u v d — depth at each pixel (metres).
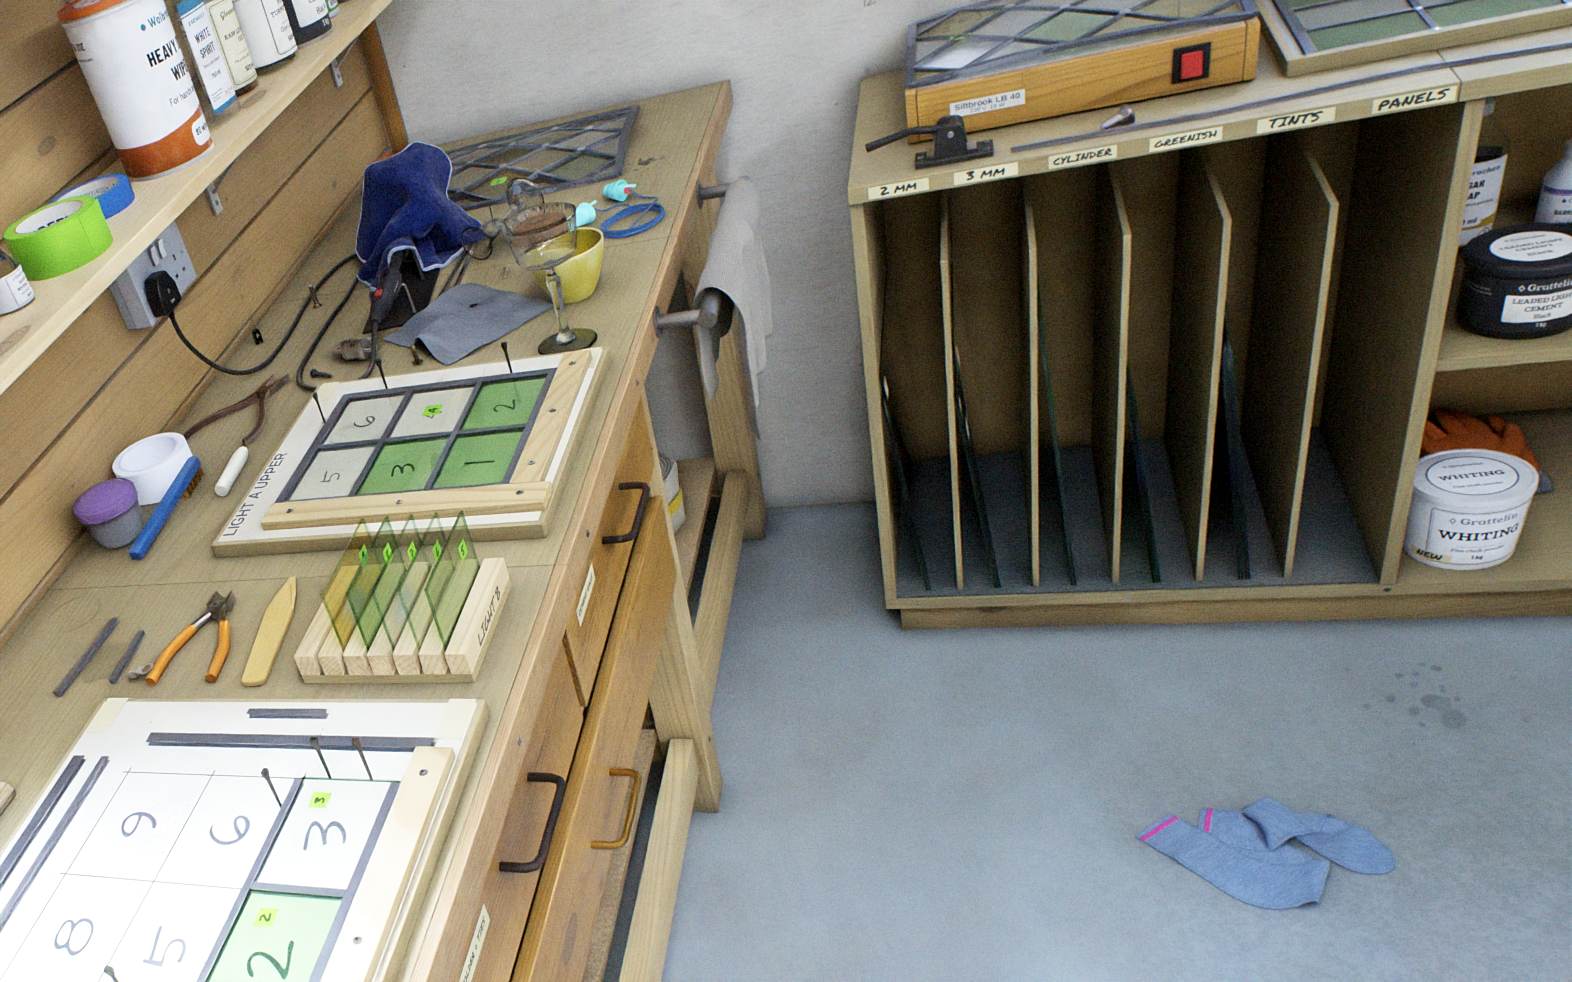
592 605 1.412
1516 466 1.803
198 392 1.835
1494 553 1.817
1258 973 1.590
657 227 1.768
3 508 1.462
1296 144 1.768
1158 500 2.159
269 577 1.378
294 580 1.348
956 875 1.840
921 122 1.797
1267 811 1.735
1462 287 1.688
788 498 2.642
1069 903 1.748
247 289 1.967
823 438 2.529
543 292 1.723
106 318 1.646
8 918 1.055
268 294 2.025
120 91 1.463
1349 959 1.567
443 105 2.378
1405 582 1.861
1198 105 1.630
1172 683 1.979
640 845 2.077
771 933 1.866
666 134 2.044
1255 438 2.099
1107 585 2.046
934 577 2.193
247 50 1.703
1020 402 2.330
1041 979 1.677
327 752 1.087
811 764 2.091
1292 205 1.803
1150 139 1.612
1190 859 1.736
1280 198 1.871
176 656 1.317
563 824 1.322
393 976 0.894
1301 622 1.989
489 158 2.242
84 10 1.413
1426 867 1.624
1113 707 1.981
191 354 1.821
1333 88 1.547
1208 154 1.980
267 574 1.385
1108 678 2.028
